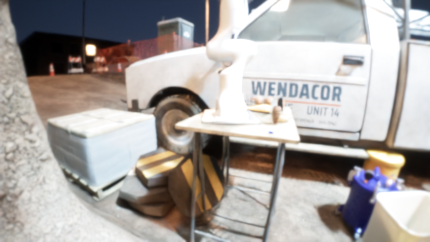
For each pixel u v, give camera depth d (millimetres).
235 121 772
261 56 1552
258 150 2428
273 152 2347
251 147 2539
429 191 1113
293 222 1111
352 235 904
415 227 578
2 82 217
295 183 1598
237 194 1480
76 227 336
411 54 982
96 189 1275
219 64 1735
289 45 1430
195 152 889
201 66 1817
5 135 221
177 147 2172
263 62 1557
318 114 1450
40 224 260
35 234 245
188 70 1887
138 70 2172
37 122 299
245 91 1684
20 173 241
